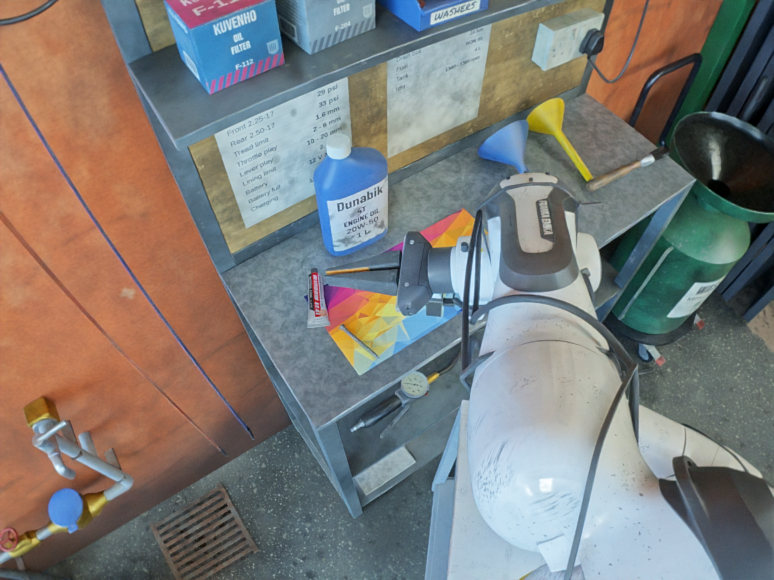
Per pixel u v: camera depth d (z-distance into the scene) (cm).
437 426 154.5
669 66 120.1
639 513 24.4
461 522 82.6
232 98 48.1
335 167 73.9
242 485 156.9
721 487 22.6
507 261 40.6
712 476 23.6
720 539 20.7
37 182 58.9
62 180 61.1
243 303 85.4
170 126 46.2
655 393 171.4
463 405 93.1
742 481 22.6
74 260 71.3
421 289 68.1
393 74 77.8
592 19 88.9
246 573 143.3
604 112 110.7
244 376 126.5
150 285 85.0
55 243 67.1
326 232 85.1
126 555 144.4
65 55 50.0
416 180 99.2
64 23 47.4
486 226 93.4
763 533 19.8
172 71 50.9
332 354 80.7
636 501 24.8
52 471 105.6
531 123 101.9
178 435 128.4
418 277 68.7
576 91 111.7
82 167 61.7
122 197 69.1
